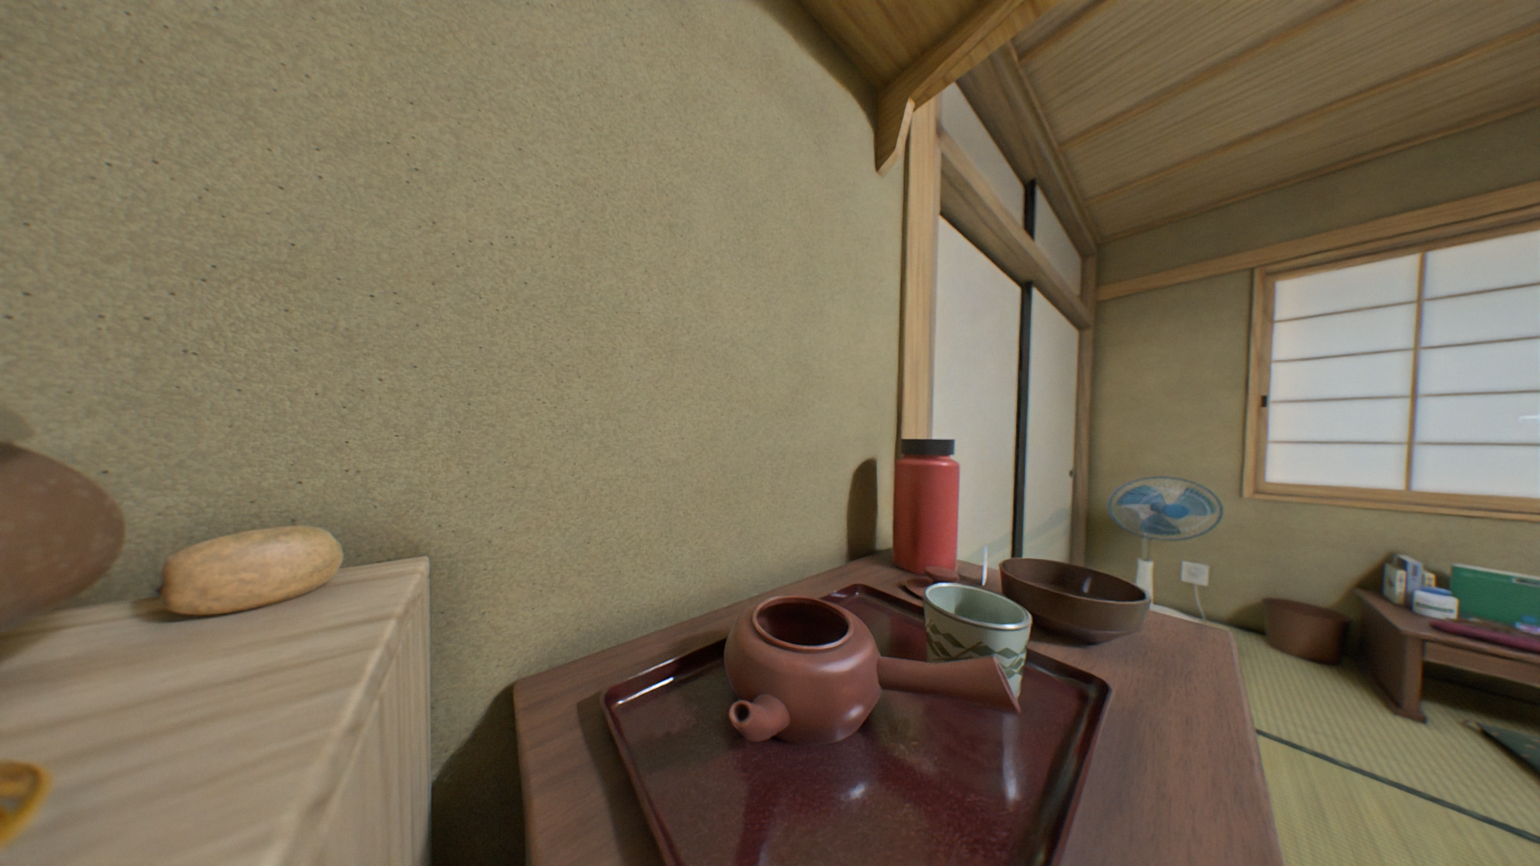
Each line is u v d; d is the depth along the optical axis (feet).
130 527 0.562
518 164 0.864
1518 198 3.346
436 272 0.777
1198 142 3.800
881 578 1.483
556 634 0.949
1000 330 3.745
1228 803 0.573
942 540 1.492
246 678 0.370
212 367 0.604
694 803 0.556
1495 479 3.509
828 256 1.596
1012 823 0.531
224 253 0.608
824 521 1.636
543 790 0.584
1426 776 2.569
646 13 1.048
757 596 1.304
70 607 0.533
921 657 0.933
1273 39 2.800
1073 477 5.793
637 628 1.090
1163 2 2.591
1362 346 4.041
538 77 0.885
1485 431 3.543
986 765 0.626
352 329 0.703
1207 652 0.983
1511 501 3.420
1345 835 2.177
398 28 0.730
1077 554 5.776
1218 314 4.751
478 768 0.852
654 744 0.662
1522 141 3.353
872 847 0.498
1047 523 4.828
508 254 0.857
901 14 1.467
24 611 0.333
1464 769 2.627
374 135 0.713
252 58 0.619
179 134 0.578
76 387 0.531
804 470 1.540
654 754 0.641
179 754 0.282
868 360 1.816
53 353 0.519
